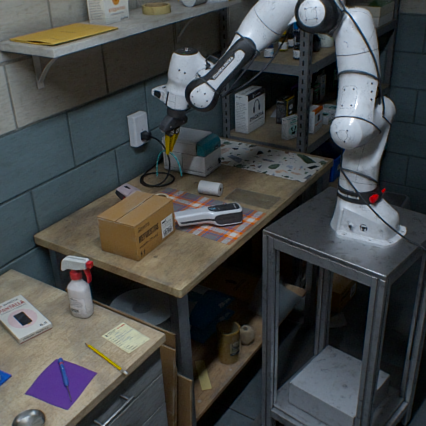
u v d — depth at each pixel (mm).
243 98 2662
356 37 1502
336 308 2828
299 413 2102
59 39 1576
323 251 1672
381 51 3310
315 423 2059
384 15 3007
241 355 2284
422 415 2267
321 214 1866
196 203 2053
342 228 1746
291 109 2819
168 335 1748
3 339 1558
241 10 2622
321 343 2325
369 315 1642
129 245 1727
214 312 2348
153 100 2257
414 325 1985
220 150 2296
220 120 2700
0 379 1415
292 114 2843
